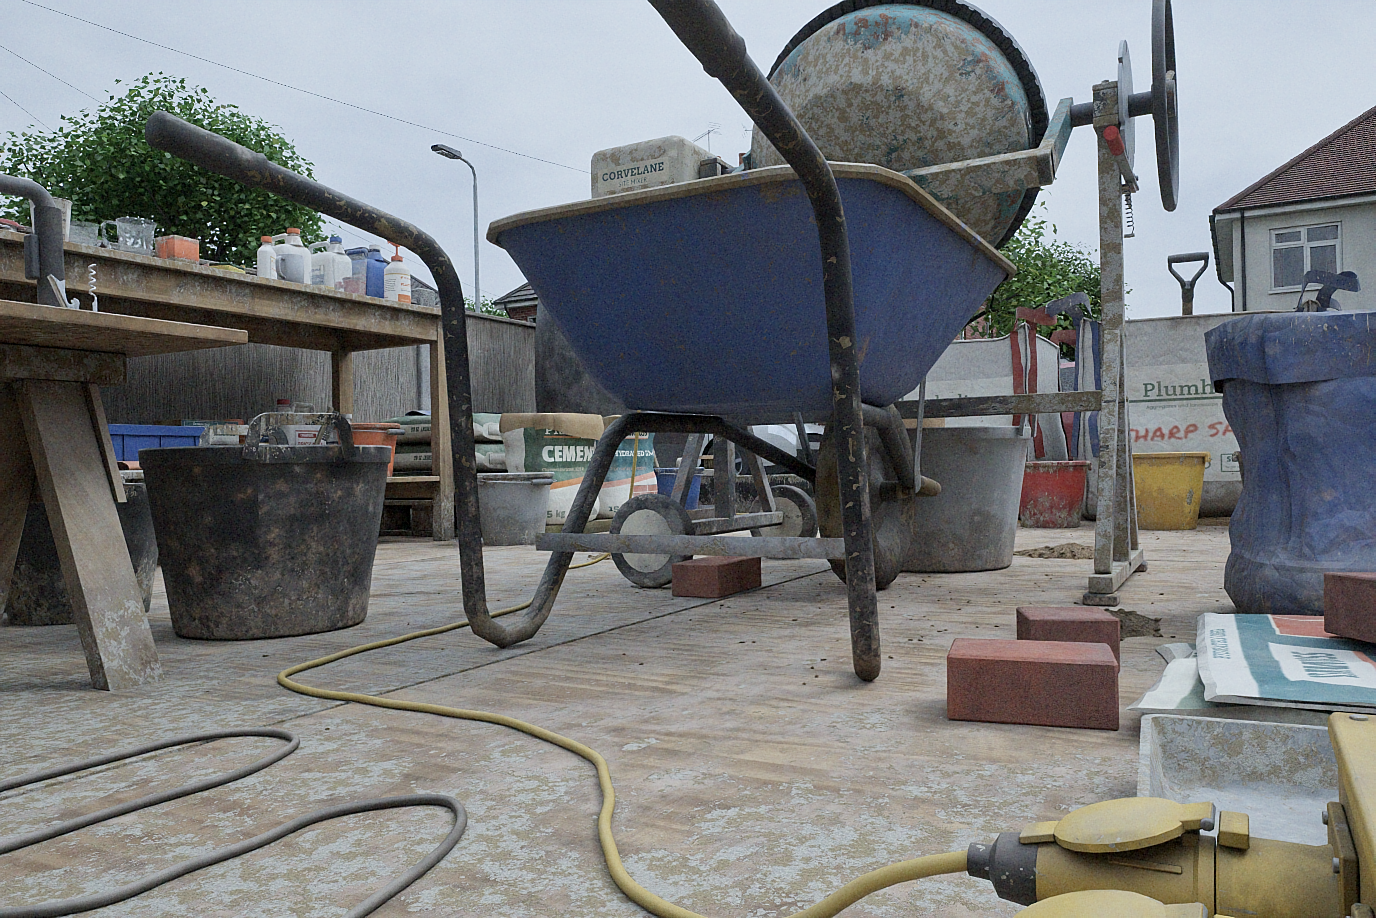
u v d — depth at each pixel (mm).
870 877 483
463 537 1369
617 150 2397
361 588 1661
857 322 1296
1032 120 2030
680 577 1942
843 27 1979
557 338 4779
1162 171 1823
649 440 4301
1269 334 1330
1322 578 1310
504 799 768
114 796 795
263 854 666
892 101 1911
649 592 2022
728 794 768
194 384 3598
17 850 683
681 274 1300
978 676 963
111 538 1274
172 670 1310
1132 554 2090
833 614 1674
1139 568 2195
